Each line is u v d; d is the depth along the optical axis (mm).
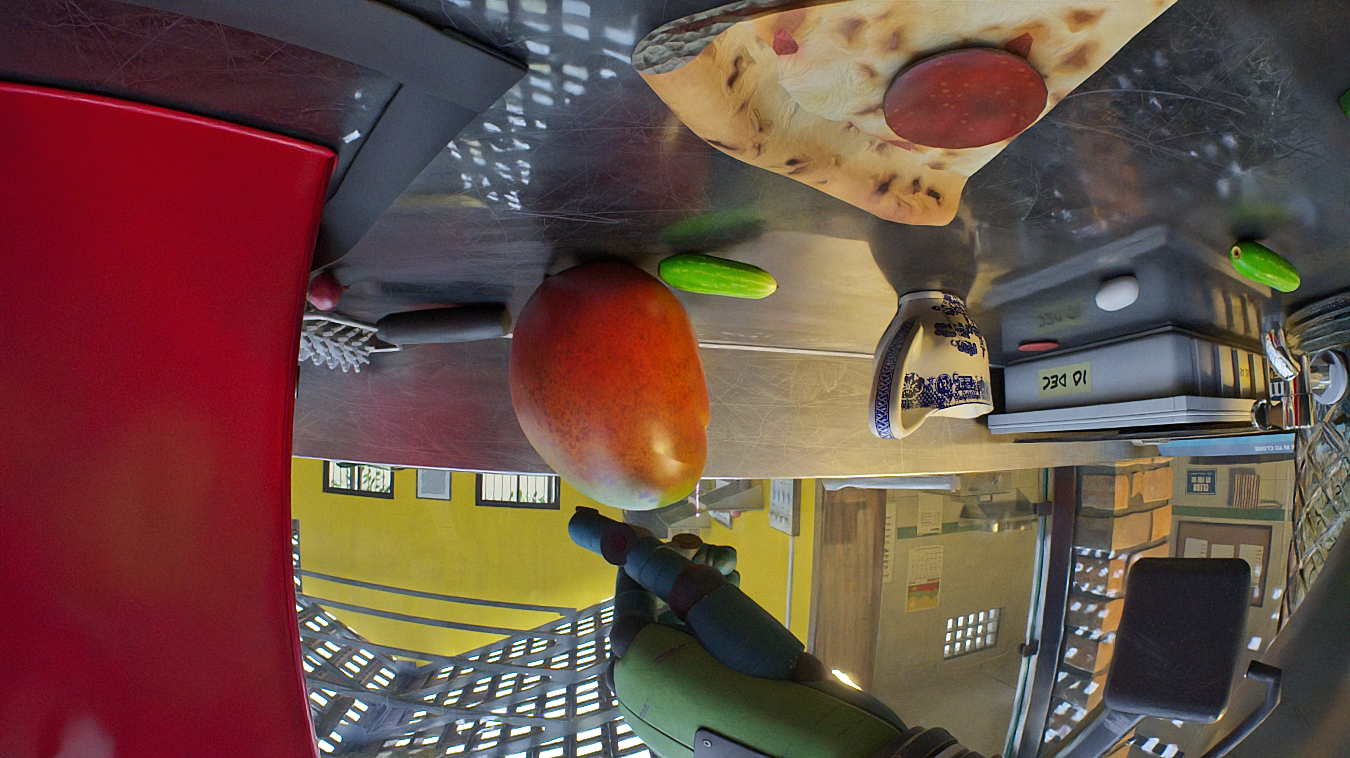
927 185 155
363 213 195
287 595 129
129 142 90
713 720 138
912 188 155
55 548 69
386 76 115
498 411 470
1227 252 172
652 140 159
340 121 132
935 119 120
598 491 253
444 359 466
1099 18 70
